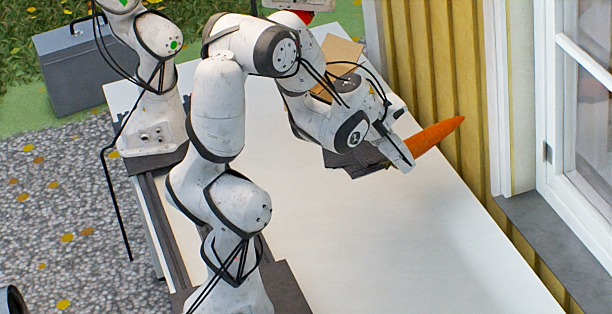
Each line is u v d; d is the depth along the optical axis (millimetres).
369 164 2901
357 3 5497
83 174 4536
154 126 3015
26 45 5589
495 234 2645
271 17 2259
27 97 5136
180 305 2504
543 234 2608
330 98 3112
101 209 4316
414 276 2557
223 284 2331
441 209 2752
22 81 5274
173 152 3031
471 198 2773
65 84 4871
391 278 2562
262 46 2119
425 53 3032
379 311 2475
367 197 2831
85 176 4522
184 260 2711
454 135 2995
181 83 3433
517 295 2459
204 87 2133
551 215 2663
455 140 3003
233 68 2140
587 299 2404
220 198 2194
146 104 3001
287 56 2139
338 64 3183
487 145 2811
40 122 4929
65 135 4809
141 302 3827
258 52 2123
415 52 3166
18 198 4450
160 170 3049
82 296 3891
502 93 2570
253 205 2174
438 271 2561
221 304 2347
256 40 2128
